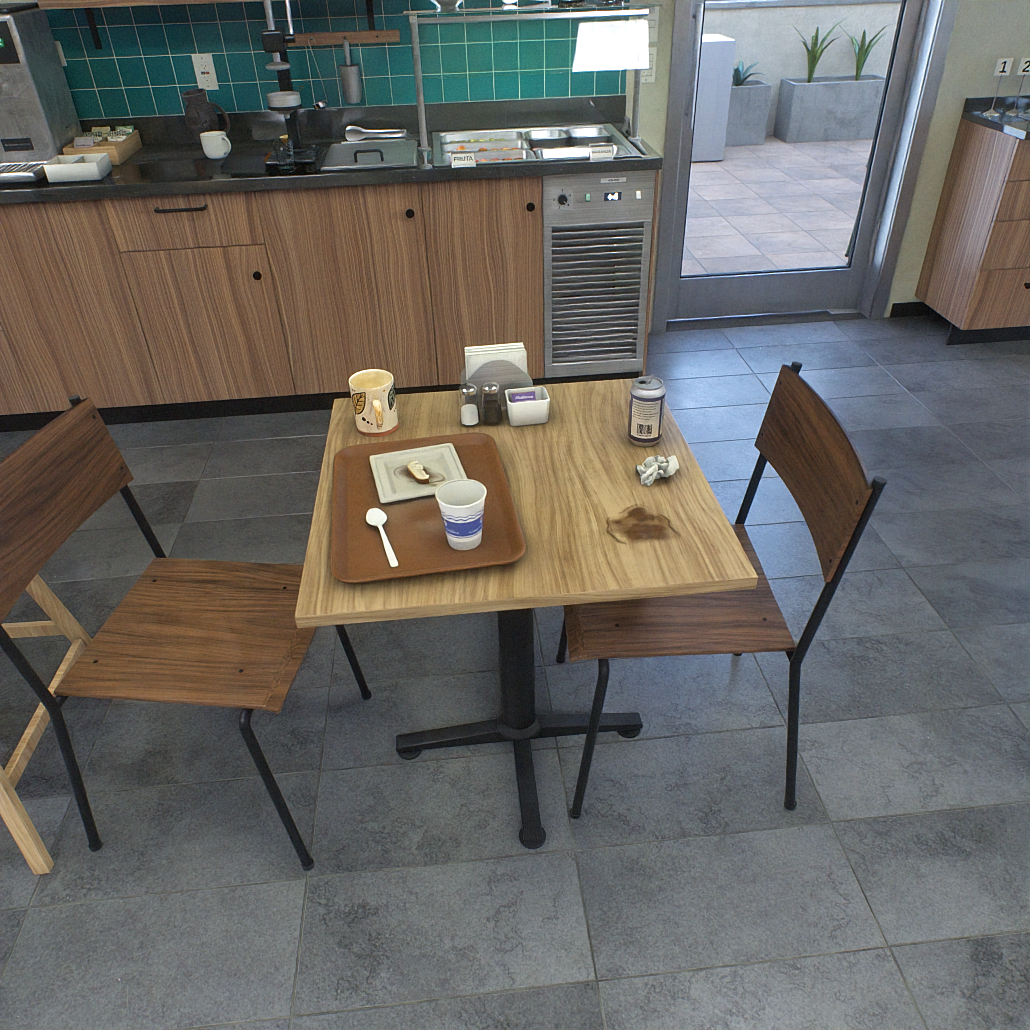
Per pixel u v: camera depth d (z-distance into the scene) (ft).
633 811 5.855
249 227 9.337
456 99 10.617
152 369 10.191
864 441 9.928
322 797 6.019
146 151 10.220
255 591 5.663
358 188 9.212
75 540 8.703
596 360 10.841
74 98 10.191
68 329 9.802
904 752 6.208
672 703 6.660
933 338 12.308
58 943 5.190
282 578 5.770
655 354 12.107
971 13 10.638
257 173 9.099
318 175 8.972
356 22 10.024
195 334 9.990
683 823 5.766
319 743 6.424
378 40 10.076
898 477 9.268
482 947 5.099
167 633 5.342
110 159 9.594
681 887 5.383
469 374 5.461
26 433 10.647
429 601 4.030
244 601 5.580
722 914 5.229
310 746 6.402
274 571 5.837
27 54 8.941
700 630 5.234
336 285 9.815
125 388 10.299
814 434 5.126
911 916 5.186
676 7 10.227
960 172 11.464
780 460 5.549
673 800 5.920
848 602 7.591
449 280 9.916
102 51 9.938
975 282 11.333
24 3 9.239
